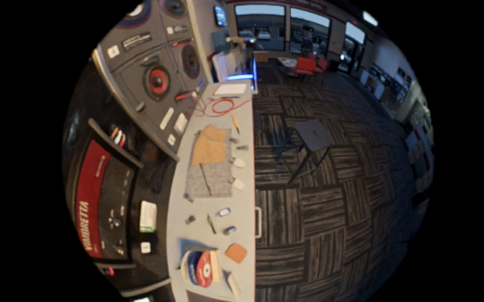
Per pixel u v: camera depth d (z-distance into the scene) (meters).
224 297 0.175
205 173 0.412
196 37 0.412
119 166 0.139
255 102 2.021
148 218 0.228
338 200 1.064
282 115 1.796
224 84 0.761
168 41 0.229
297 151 1.446
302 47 2.856
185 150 0.479
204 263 0.201
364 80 2.688
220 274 0.224
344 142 1.451
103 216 0.066
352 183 1.127
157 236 0.249
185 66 0.420
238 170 0.413
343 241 0.791
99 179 0.079
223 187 0.382
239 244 0.289
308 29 2.016
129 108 0.177
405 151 1.076
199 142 0.411
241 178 0.397
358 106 1.963
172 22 0.170
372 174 1.113
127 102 0.164
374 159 1.224
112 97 0.111
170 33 0.210
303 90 2.213
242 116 0.550
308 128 0.802
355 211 0.938
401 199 0.642
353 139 1.465
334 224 0.934
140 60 0.154
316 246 0.852
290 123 1.696
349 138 1.482
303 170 1.311
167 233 0.303
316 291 0.489
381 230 0.617
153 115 0.293
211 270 0.217
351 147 1.394
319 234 0.917
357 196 1.026
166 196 0.353
